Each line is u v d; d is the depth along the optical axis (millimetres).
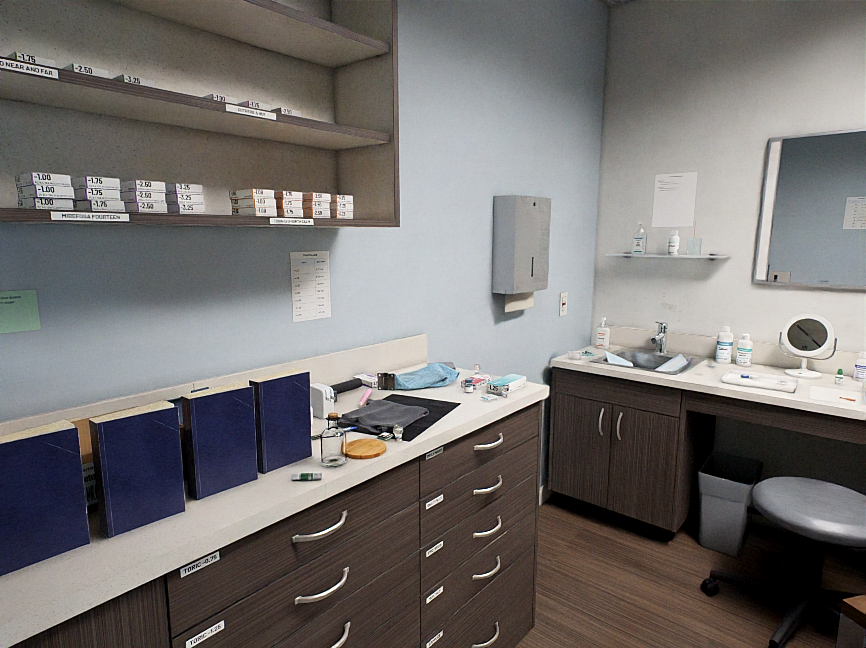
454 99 1891
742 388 2079
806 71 2237
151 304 1197
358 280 1647
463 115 1938
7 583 707
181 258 1235
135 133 1122
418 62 1737
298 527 969
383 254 1715
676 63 2539
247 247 1355
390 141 1374
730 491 2253
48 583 706
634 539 2426
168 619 810
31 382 1047
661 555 2308
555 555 2303
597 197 2849
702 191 2538
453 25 1844
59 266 1060
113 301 1139
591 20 2575
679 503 2290
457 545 1361
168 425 845
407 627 1243
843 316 2262
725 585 2117
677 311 2679
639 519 2393
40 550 750
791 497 1839
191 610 831
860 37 2120
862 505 1791
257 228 1370
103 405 1127
